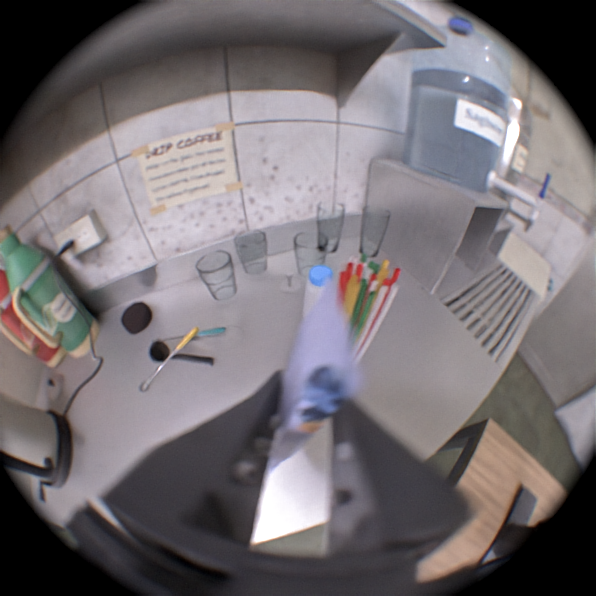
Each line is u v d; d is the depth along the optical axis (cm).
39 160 11.2
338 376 5.1
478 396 24.1
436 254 37.2
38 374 24.8
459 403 24.2
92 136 16.7
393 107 34.4
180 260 44.0
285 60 21.4
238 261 51.5
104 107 14.3
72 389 24.5
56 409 19.9
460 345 31.9
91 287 36.4
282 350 34.1
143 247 38.5
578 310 46.4
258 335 36.3
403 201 40.6
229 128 29.4
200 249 44.5
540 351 82.6
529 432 58.6
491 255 56.4
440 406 24.6
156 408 25.7
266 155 36.6
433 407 24.7
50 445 11.4
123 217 31.6
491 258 54.8
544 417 59.2
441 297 41.4
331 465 6.3
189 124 25.7
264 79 23.8
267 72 22.8
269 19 9.4
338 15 8.1
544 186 14.1
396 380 28.9
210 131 28.4
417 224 39.4
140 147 24.0
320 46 18.4
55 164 14.6
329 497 5.5
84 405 22.9
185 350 34.0
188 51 13.7
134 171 26.7
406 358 31.5
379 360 31.8
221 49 16.1
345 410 5.9
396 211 44.0
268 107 28.8
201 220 41.2
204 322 38.6
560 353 62.4
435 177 32.7
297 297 42.7
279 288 44.8
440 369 29.1
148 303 42.9
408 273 47.6
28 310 16.8
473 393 24.7
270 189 42.8
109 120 16.7
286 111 30.5
